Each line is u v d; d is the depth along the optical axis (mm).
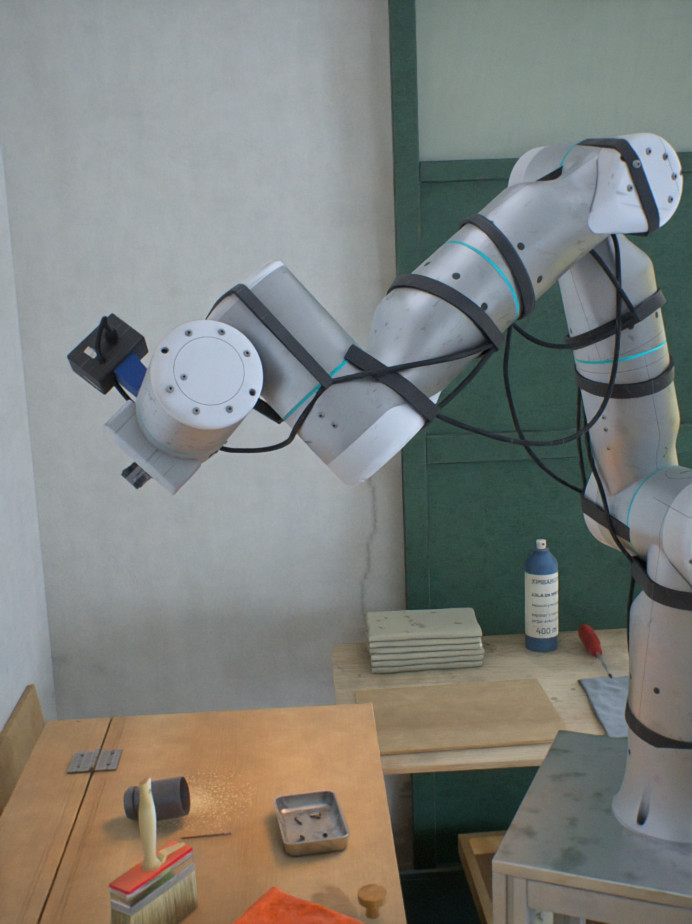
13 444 2249
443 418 1085
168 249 2326
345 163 2308
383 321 1093
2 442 2168
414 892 2406
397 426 1051
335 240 2338
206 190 2305
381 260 2351
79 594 2466
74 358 1145
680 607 1285
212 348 1000
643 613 1322
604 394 1298
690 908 1236
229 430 1033
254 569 2474
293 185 2312
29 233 2305
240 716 1767
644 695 1339
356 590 2495
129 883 1203
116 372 1146
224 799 1519
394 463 2441
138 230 2315
